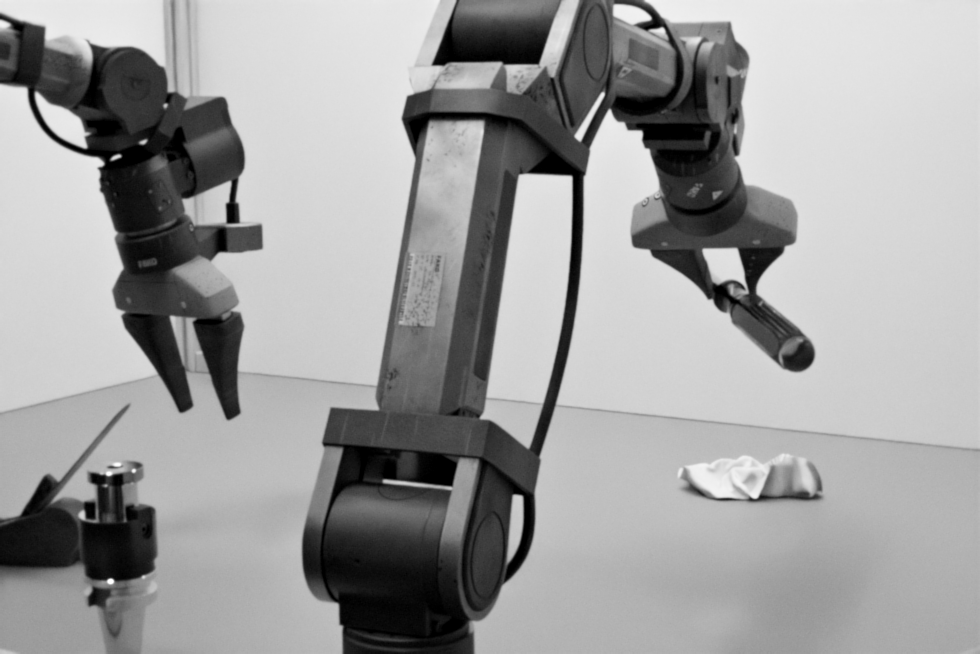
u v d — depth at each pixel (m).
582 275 1.868
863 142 1.683
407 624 0.773
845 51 1.680
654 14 1.050
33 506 1.311
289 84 2.040
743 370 1.783
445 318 0.797
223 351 1.335
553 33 0.852
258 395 1.987
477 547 0.765
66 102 1.267
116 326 2.053
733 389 1.792
